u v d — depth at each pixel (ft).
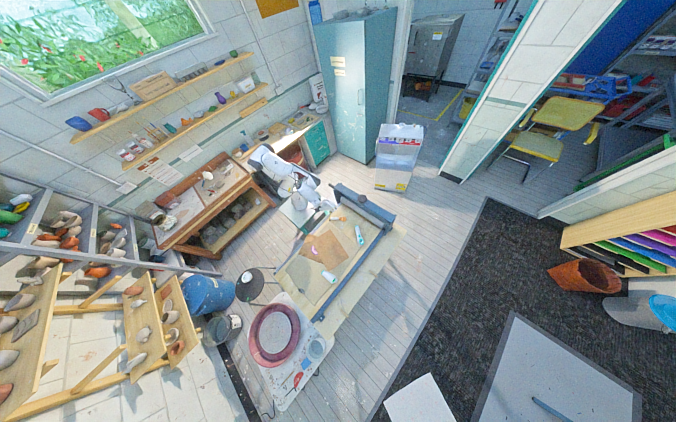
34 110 2.864
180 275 4.763
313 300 3.014
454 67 10.223
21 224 2.638
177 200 5.251
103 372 2.573
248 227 7.245
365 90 4.761
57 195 3.572
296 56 6.170
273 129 6.815
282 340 3.516
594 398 3.073
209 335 4.540
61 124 3.163
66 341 2.524
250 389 4.177
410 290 4.887
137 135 3.887
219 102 4.895
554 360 3.490
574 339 3.610
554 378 3.341
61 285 3.016
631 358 3.260
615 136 5.704
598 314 3.755
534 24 2.792
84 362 2.499
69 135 3.305
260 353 3.534
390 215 3.041
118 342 3.028
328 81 5.389
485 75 7.264
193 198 5.377
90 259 2.985
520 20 5.509
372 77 4.672
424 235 5.733
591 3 2.305
